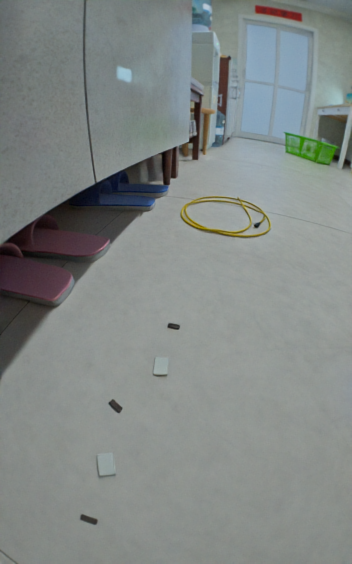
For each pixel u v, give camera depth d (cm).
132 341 26.7
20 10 5.4
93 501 13.1
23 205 16.9
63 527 10.4
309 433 17.4
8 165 13.9
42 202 19.0
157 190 63.4
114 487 14.4
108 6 12.5
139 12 17.7
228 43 189.5
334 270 38.3
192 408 20.5
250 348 25.9
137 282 34.9
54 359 24.1
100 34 15.1
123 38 18.9
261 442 17.5
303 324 28.4
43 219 42.8
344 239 49.0
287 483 13.9
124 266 37.9
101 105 22.1
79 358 24.5
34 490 12.7
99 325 28.4
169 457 16.8
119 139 28.7
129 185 67.9
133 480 15.0
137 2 15.7
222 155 130.3
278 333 27.5
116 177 61.9
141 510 12.9
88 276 35.9
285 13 121.1
